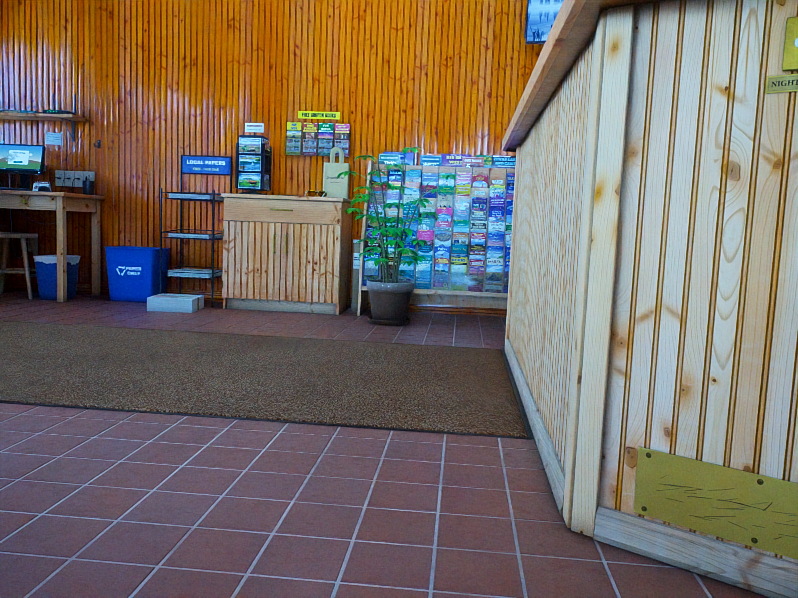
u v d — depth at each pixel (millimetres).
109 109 5000
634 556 1297
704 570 1229
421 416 2168
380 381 2633
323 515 1421
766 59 1142
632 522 1313
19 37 5012
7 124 5083
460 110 4767
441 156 4754
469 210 4636
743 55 1162
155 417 2064
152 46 4925
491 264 4514
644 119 1270
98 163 5047
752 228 1168
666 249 1259
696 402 1240
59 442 1803
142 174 5024
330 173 4725
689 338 1241
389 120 4819
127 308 4456
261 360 2939
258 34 4847
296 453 1796
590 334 1344
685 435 1255
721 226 1199
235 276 4583
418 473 1687
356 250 4803
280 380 2581
